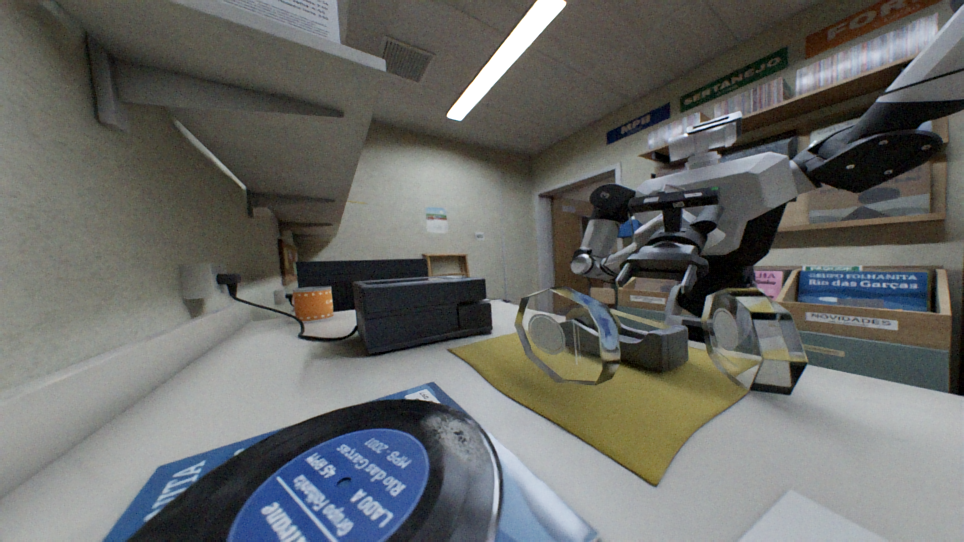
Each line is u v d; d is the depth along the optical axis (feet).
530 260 10.452
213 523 0.402
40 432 0.547
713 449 0.539
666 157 6.154
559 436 0.594
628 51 5.160
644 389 0.783
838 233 4.282
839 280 3.817
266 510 0.420
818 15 4.273
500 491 0.440
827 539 0.360
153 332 1.074
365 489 0.453
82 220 0.805
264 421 0.692
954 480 0.449
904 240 3.799
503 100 6.604
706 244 1.682
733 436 0.574
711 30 4.739
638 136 6.804
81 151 0.825
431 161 8.259
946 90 1.163
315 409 0.742
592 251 2.455
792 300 4.059
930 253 3.643
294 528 0.390
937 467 0.476
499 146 9.271
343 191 2.688
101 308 0.842
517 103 6.751
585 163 8.216
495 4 4.117
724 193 1.713
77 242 0.782
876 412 0.640
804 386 0.774
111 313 0.879
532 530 0.379
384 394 0.813
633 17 4.427
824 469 0.480
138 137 1.097
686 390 0.767
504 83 5.968
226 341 1.476
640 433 0.589
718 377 0.840
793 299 4.092
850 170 1.444
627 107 6.981
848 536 0.363
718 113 4.930
